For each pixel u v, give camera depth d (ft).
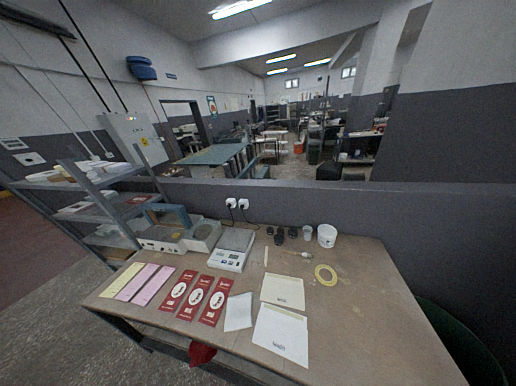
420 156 5.567
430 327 2.276
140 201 4.424
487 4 4.316
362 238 3.546
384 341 2.172
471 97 4.242
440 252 3.373
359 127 12.838
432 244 3.323
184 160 6.662
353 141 13.468
